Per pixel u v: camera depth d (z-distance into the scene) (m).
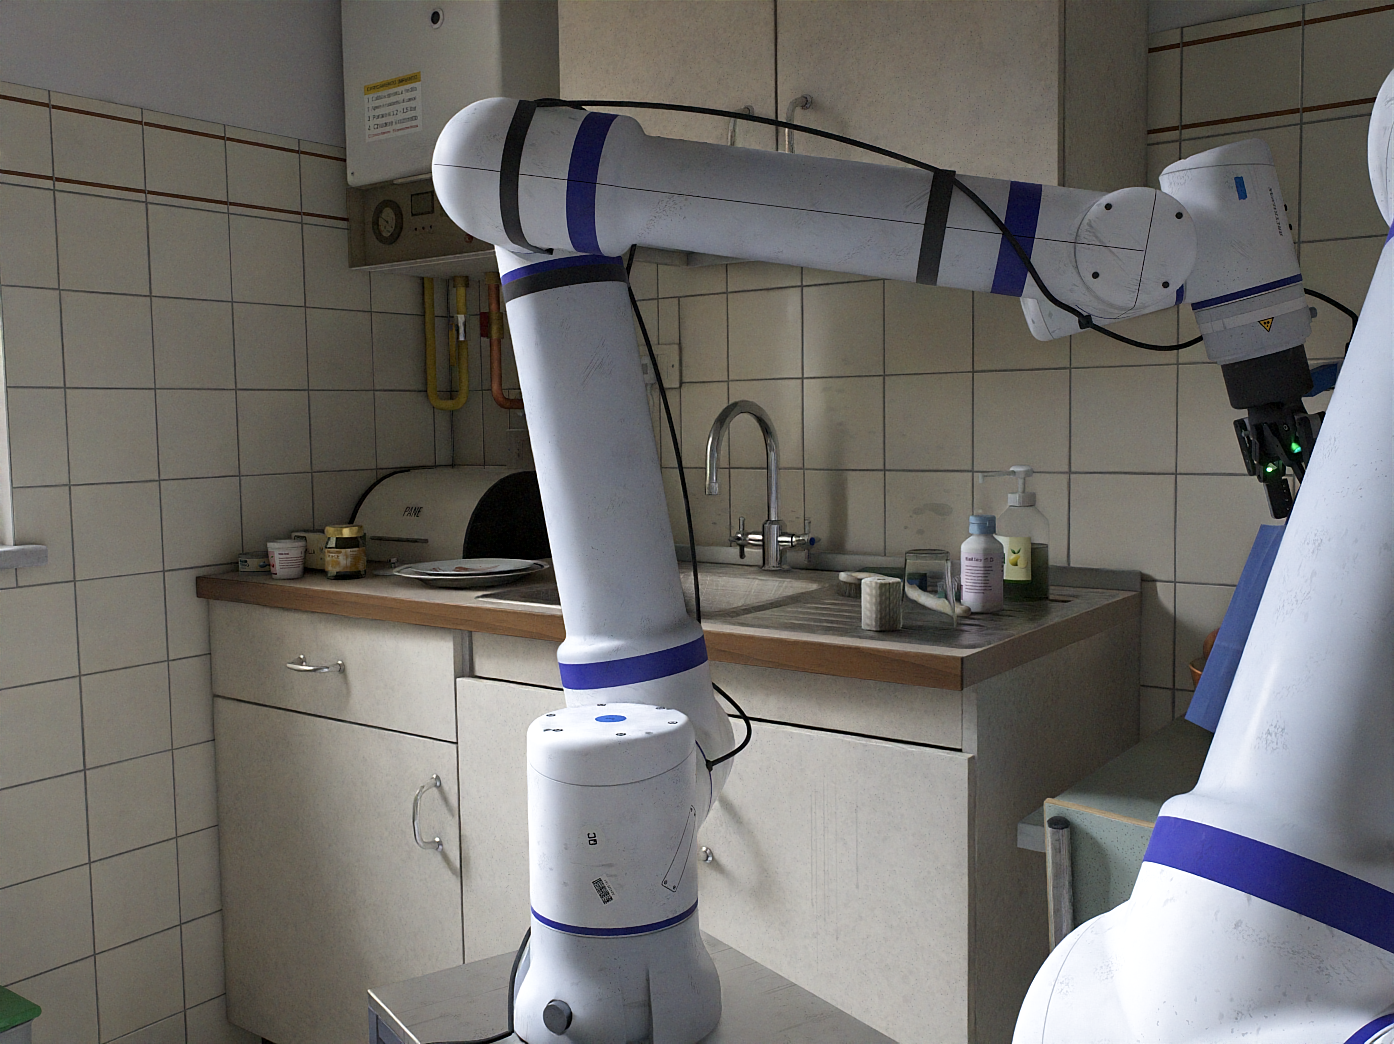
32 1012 1.694
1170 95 1.766
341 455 2.444
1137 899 0.708
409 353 2.569
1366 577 0.689
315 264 2.383
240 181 2.252
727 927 1.594
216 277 2.220
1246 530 1.747
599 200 1.139
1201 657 1.667
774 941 1.553
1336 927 0.629
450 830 1.889
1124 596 1.782
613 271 1.323
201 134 2.188
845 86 1.693
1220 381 1.754
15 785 1.974
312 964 2.115
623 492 1.309
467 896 1.877
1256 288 1.189
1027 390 1.918
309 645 2.060
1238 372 1.226
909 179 1.112
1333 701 0.674
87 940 2.073
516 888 1.814
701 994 1.173
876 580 1.538
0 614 1.947
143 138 2.107
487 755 1.831
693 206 1.138
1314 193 1.668
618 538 1.307
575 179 1.138
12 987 1.979
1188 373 1.778
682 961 1.171
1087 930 0.730
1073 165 1.566
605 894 1.136
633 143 1.153
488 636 1.840
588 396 1.300
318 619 2.042
